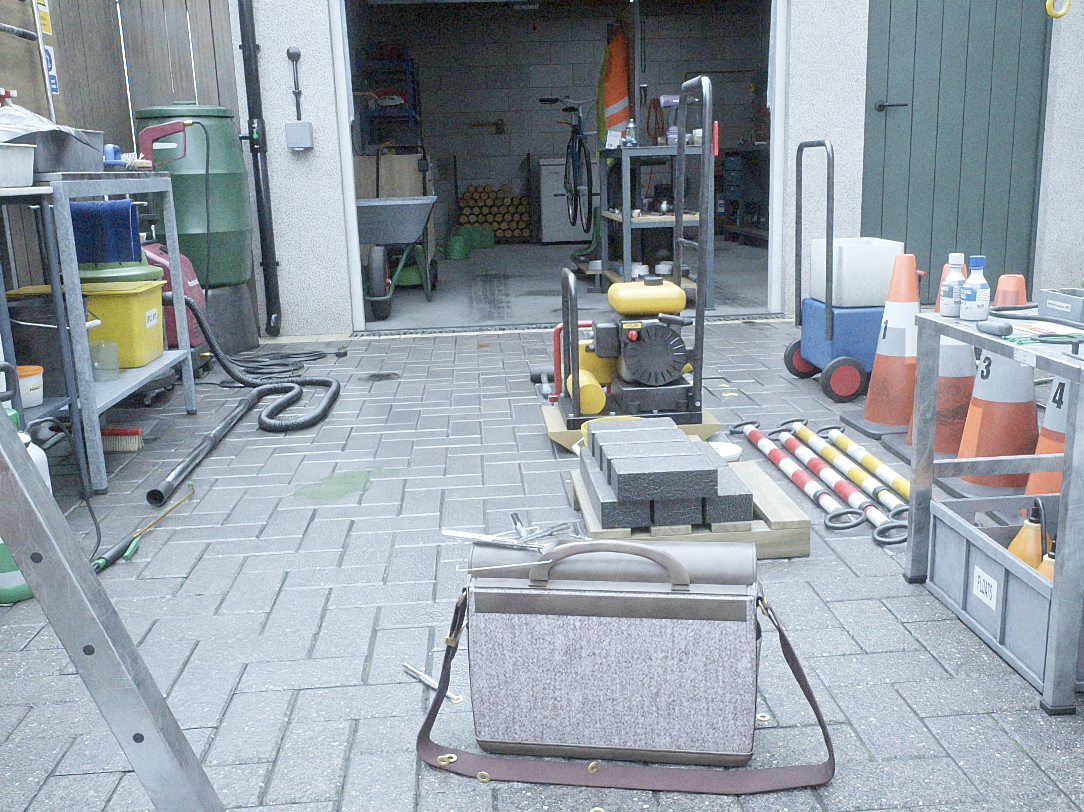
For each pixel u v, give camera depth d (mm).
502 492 2541
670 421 2368
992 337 1573
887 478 2471
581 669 1347
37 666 1709
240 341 4695
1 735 1496
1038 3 5130
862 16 4988
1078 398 1352
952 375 2635
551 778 1339
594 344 2963
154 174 3174
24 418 2261
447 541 2218
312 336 5094
